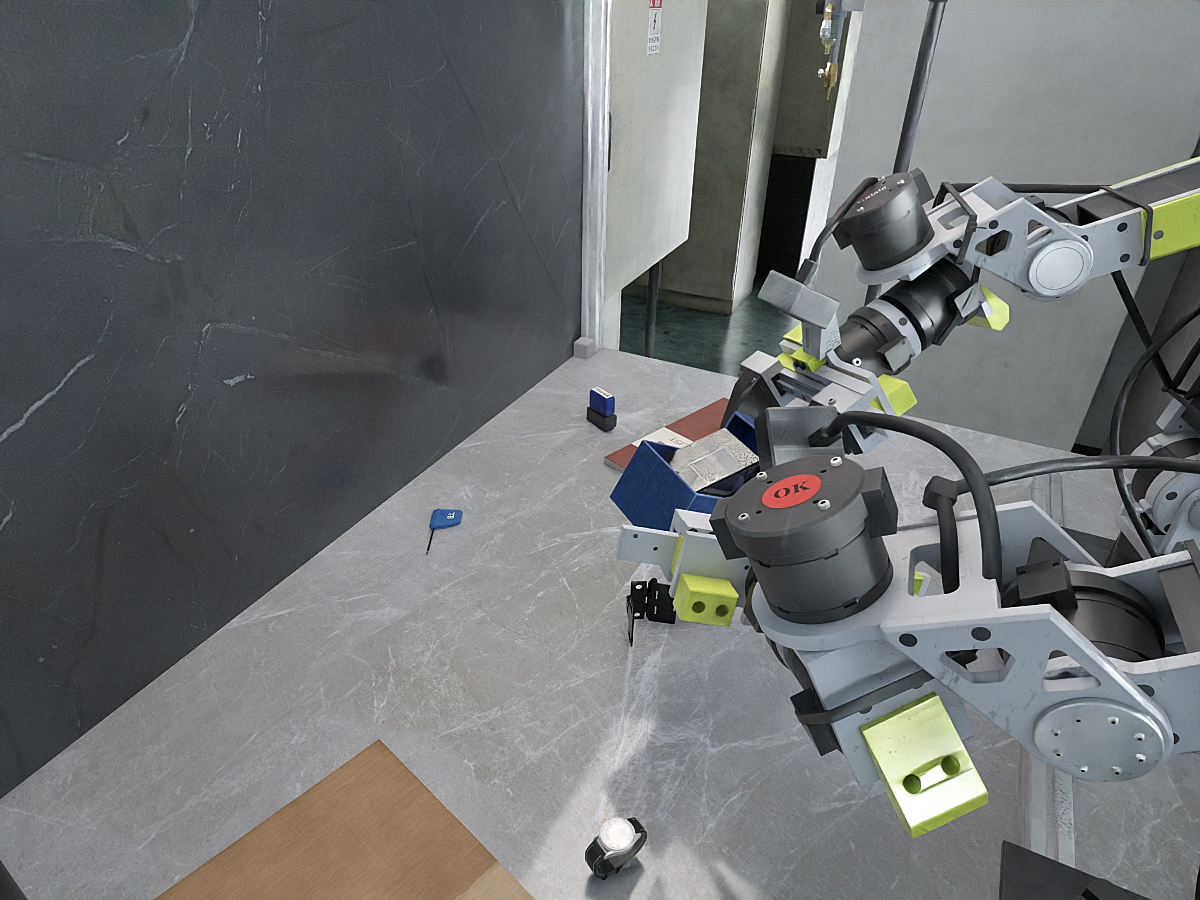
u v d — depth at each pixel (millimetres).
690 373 1269
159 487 652
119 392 598
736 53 2922
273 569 799
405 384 920
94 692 645
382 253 826
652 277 2022
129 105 550
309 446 801
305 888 537
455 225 929
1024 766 625
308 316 754
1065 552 329
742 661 731
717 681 710
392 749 640
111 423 599
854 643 311
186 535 689
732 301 3446
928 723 325
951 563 314
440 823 581
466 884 543
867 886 550
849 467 323
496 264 1032
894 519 311
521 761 633
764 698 694
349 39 713
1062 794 583
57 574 590
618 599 801
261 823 579
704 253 3354
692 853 569
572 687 700
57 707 618
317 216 732
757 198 3377
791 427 417
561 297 1225
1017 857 534
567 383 1229
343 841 567
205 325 652
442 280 933
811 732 336
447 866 553
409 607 785
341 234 766
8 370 523
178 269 617
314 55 682
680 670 720
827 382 585
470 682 703
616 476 1000
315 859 555
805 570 309
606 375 1257
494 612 781
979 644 284
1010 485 1001
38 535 569
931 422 1142
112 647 650
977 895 546
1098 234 549
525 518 918
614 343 2221
